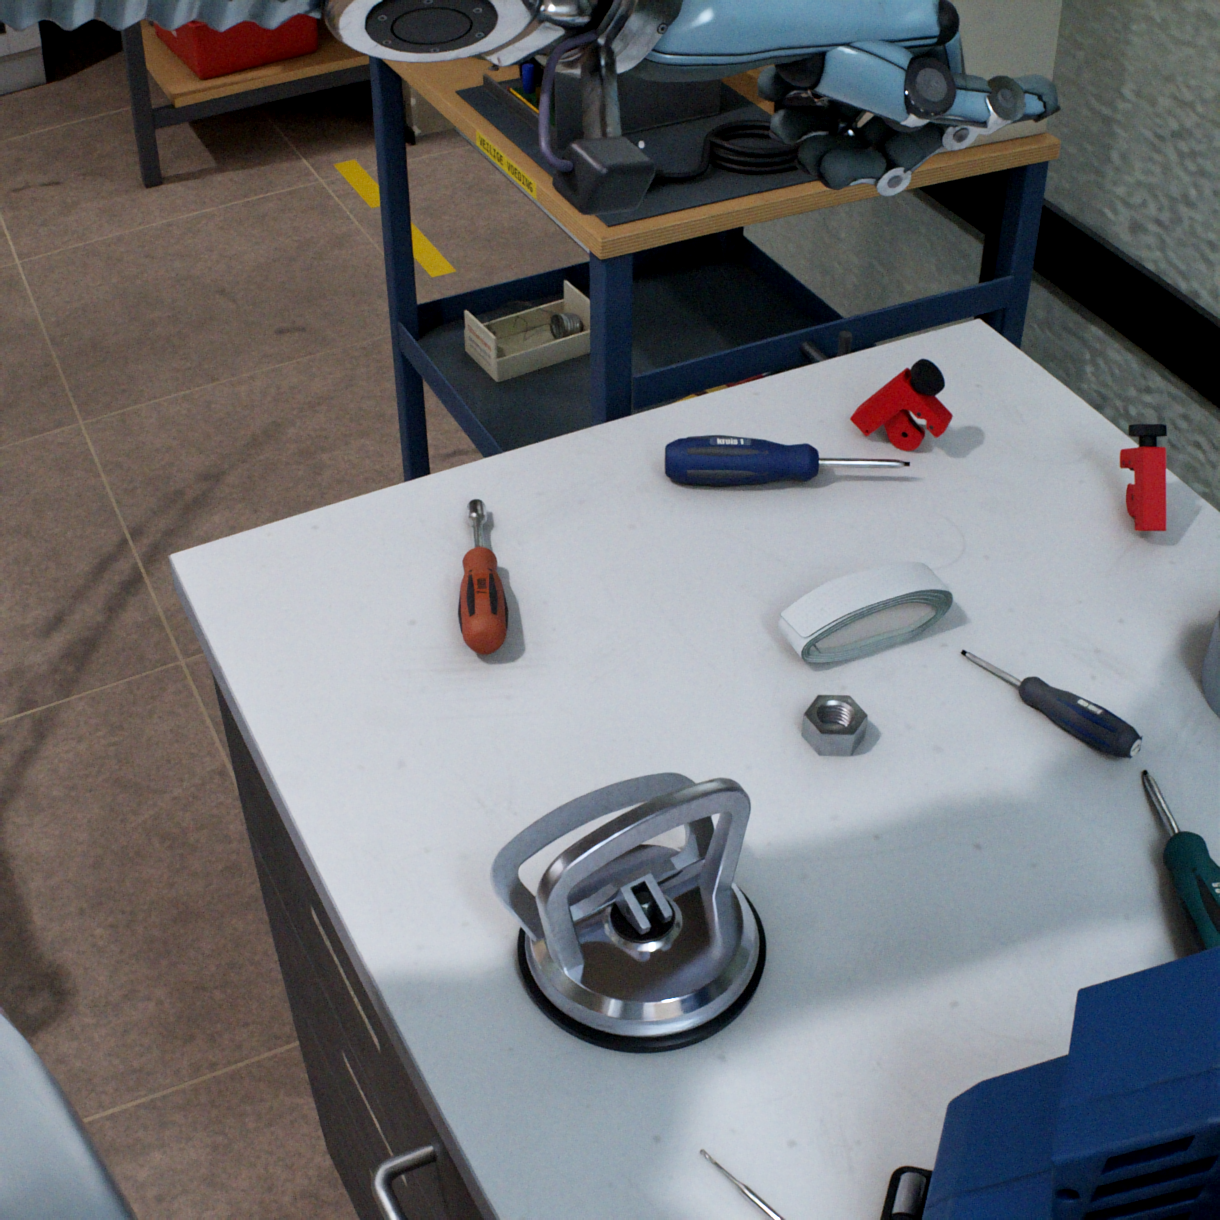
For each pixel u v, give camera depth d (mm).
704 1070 717
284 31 3003
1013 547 997
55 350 2559
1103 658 920
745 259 1817
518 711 890
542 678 909
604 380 1221
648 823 697
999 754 864
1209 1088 483
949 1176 587
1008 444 1081
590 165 464
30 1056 154
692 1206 664
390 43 486
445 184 2980
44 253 2818
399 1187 1032
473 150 3093
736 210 1173
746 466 1025
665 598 960
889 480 1049
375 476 2283
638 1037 720
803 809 835
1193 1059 497
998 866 805
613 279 1167
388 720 884
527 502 1031
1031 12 1202
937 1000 744
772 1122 695
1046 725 880
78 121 3276
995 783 848
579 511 1023
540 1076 714
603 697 898
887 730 878
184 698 1946
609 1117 698
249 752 1000
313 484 2270
